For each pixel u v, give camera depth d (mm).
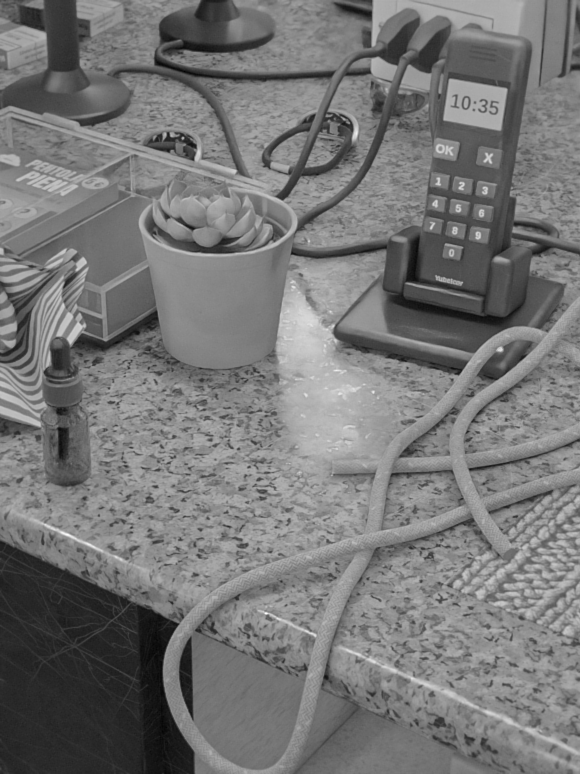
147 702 956
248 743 1028
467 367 993
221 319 999
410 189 1236
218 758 846
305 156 1159
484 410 987
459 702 781
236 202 994
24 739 1033
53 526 893
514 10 1165
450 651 809
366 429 969
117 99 1348
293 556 846
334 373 1020
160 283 1004
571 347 1020
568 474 918
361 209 1208
